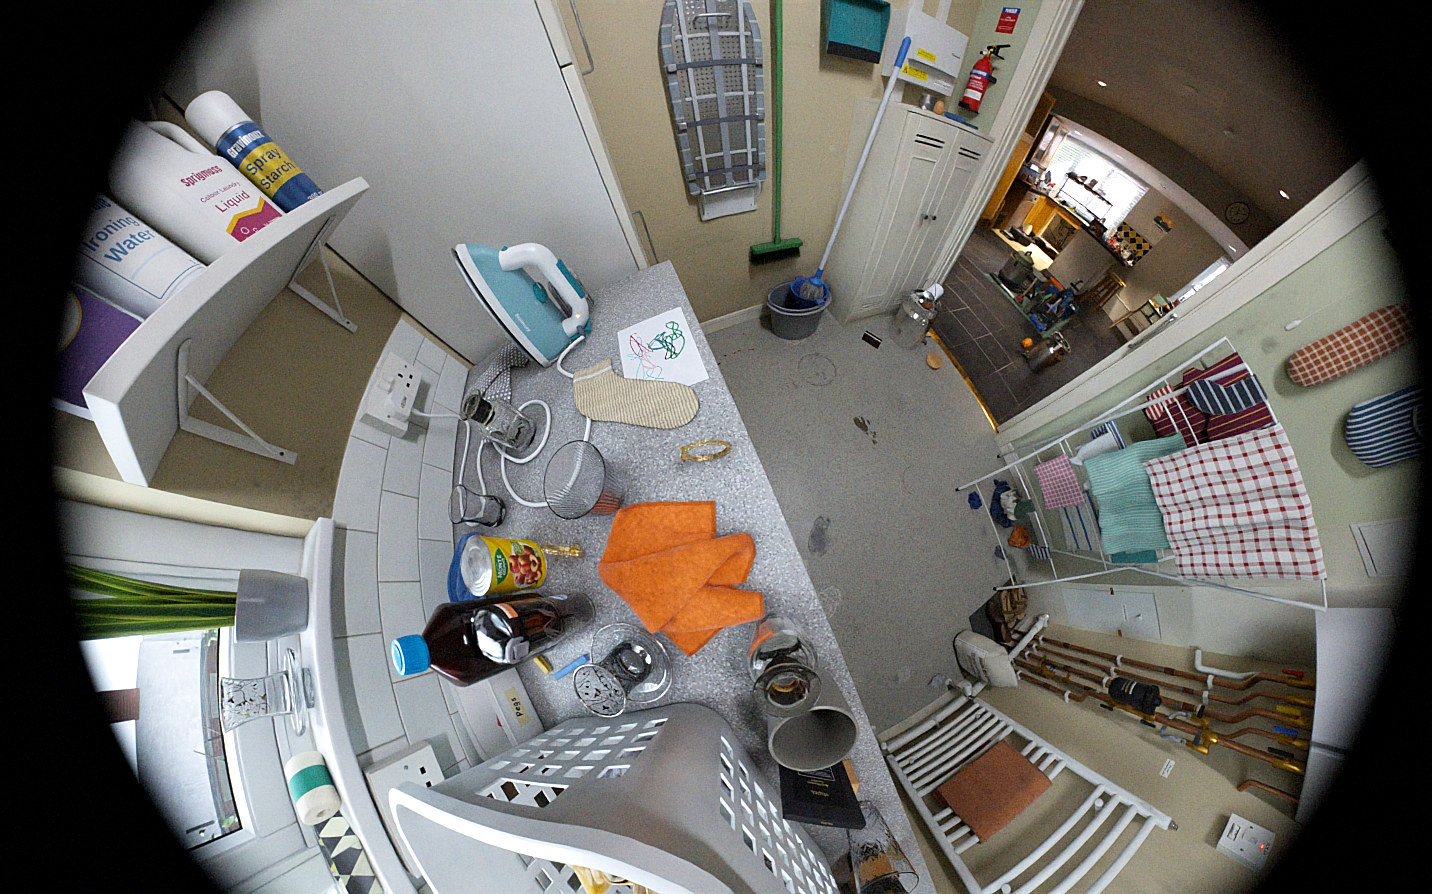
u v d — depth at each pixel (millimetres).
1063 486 592
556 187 274
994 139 379
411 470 260
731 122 511
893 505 1131
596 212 355
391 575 164
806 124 568
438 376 360
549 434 370
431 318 317
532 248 258
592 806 58
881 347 1451
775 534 299
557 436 367
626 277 498
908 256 1026
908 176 597
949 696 695
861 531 1105
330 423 117
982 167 517
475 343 442
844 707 146
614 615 272
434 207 169
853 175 757
